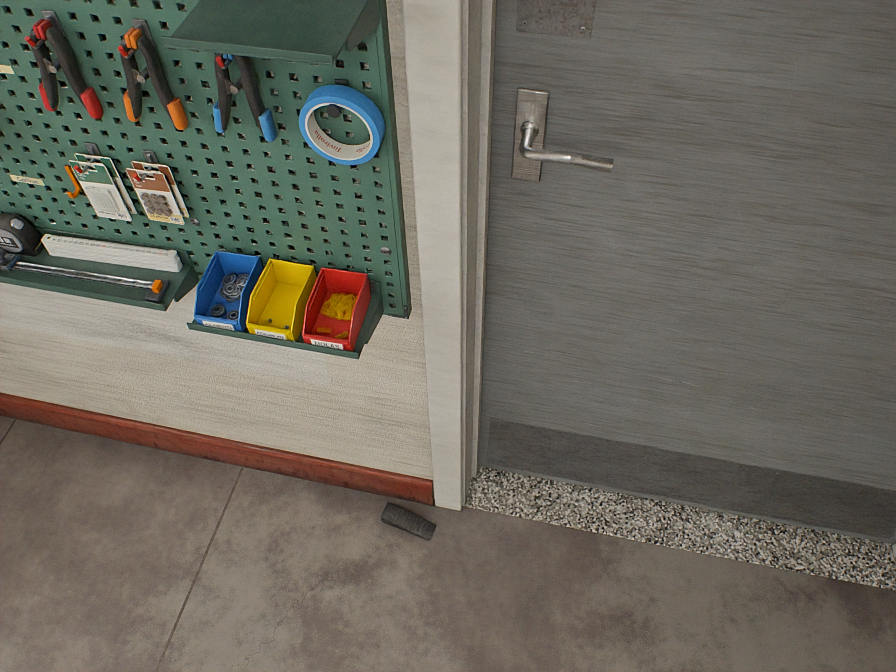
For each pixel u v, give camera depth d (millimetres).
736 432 1470
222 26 709
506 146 1043
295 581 1664
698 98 919
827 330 1189
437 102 863
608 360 1378
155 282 1150
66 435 1897
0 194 1169
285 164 983
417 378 1368
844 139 917
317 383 1462
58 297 1422
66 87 959
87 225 1184
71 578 1671
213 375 1530
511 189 1103
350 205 1018
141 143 1010
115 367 1600
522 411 1582
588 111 969
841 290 1115
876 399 1297
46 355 1629
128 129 994
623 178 1042
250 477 1821
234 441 1757
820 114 898
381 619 1611
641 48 884
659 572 1665
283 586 1657
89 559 1698
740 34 843
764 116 918
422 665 1552
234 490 1800
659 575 1661
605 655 1560
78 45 899
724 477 1612
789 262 1095
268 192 1033
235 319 1118
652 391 1424
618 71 914
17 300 1466
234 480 1816
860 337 1185
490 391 1548
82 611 1626
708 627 1591
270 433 1686
